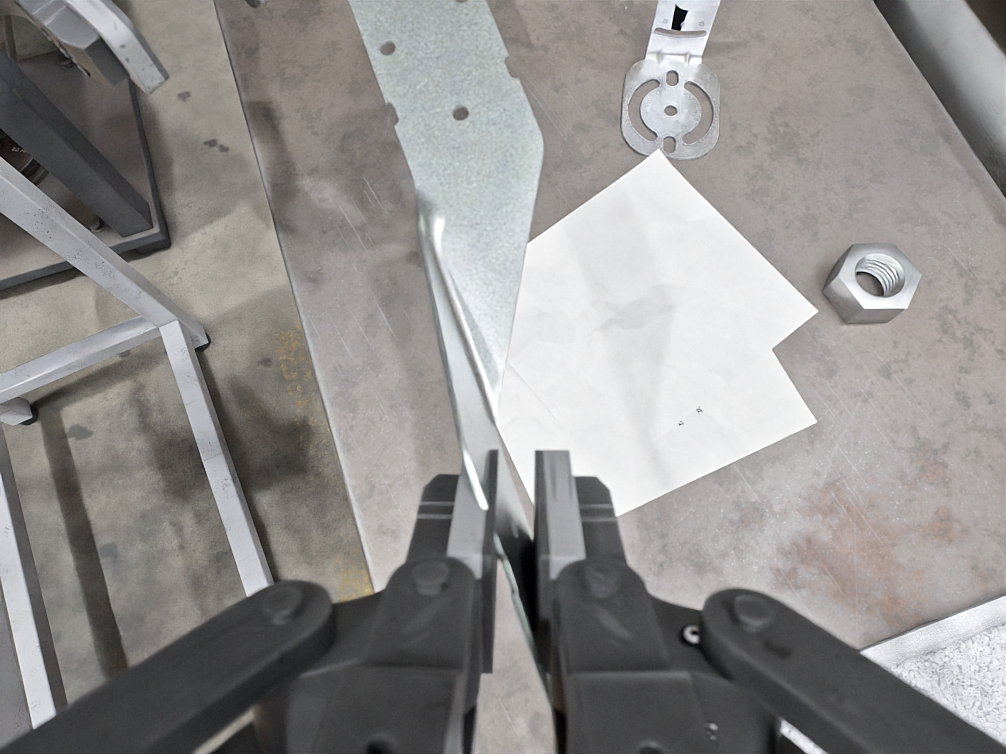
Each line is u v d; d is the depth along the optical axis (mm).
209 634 82
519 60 345
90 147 1105
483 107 162
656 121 329
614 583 89
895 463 277
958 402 284
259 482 1186
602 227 313
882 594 261
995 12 350
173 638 1111
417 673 70
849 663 78
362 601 95
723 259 306
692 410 285
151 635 1113
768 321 296
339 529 1157
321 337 301
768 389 287
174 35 1500
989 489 272
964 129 359
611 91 337
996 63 347
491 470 122
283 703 84
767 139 326
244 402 1232
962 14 357
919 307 297
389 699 67
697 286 302
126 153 1323
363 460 284
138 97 1450
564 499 113
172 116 1432
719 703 83
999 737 242
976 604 259
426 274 143
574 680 69
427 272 143
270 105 341
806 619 84
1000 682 247
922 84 333
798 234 310
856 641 257
